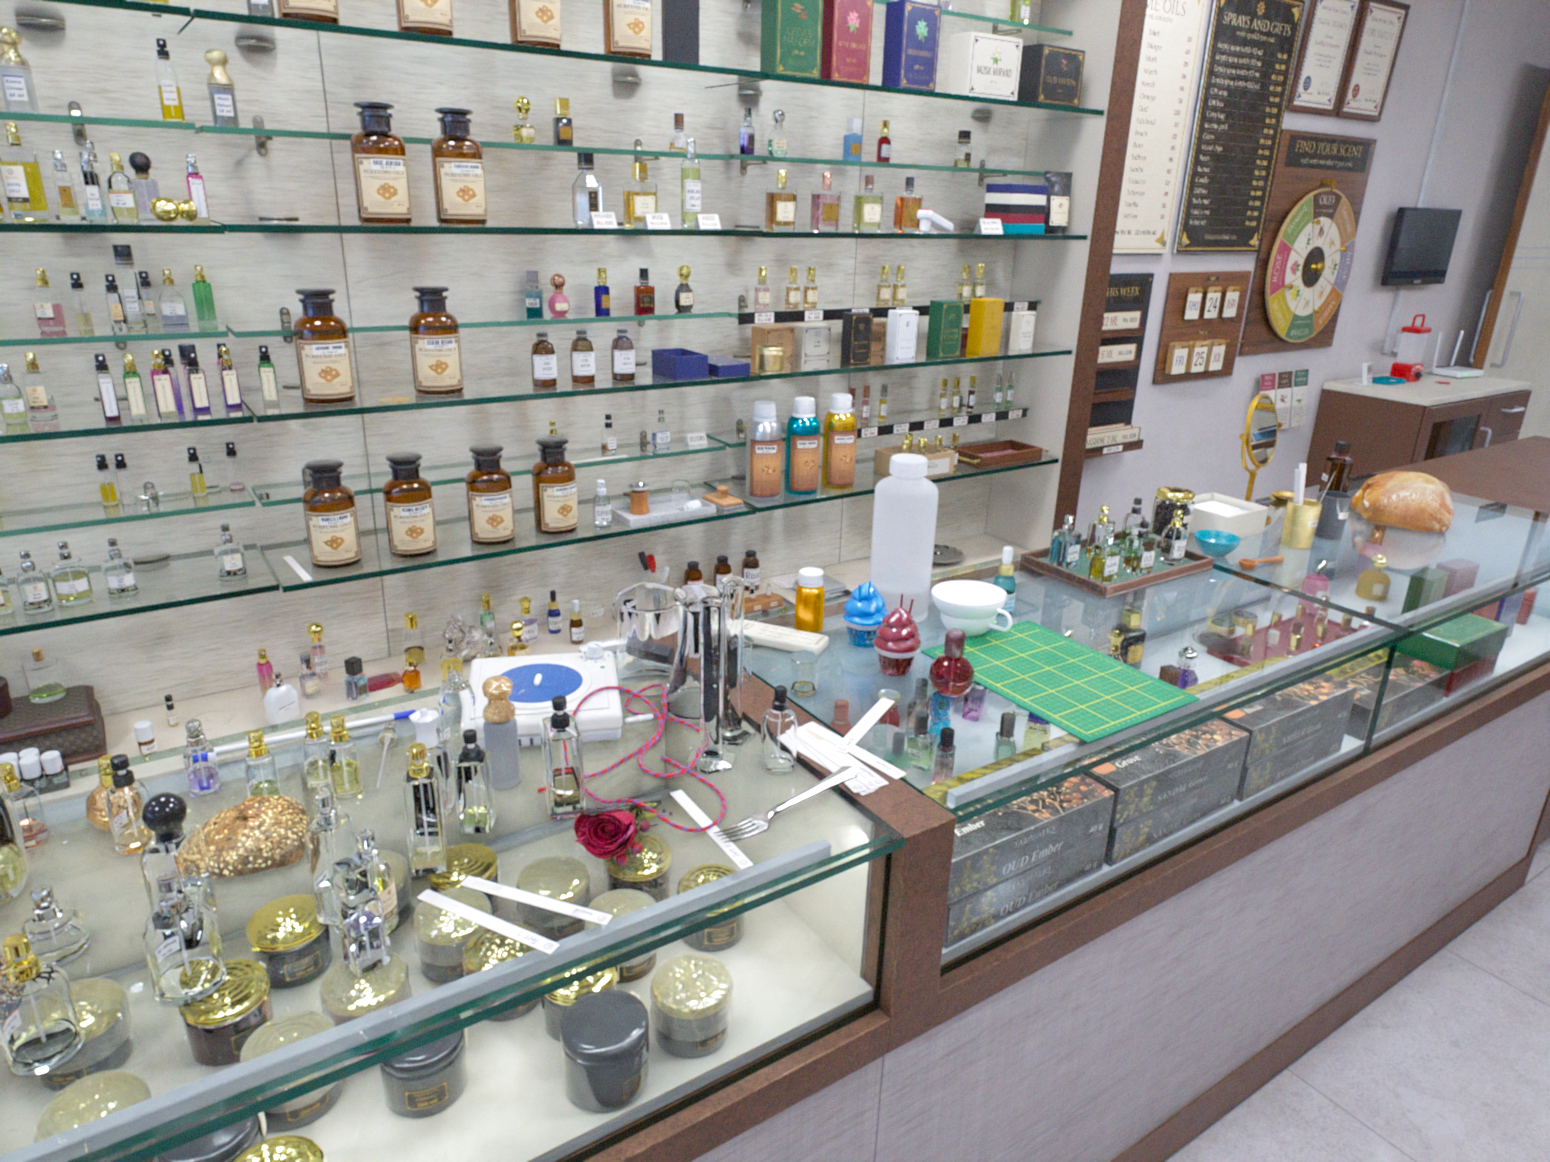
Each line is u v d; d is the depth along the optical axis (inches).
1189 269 130.53
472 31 75.01
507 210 80.37
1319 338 151.65
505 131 78.46
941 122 101.31
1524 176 162.33
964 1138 50.51
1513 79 161.27
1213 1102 67.26
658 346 91.43
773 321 91.62
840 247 99.14
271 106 69.46
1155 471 139.89
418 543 75.60
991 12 100.59
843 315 92.81
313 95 70.64
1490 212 170.43
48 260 65.28
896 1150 47.28
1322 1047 75.07
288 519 78.31
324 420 77.57
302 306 68.09
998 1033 49.21
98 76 63.86
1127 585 65.89
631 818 38.01
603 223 75.53
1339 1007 75.58
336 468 71.63
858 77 84.71
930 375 110.90
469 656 85.45
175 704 77.39
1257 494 156.59
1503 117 163.18
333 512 71.81
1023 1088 52.34
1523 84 163.50
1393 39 138.44
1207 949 59.75
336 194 73.49
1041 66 94.79
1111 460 133.67
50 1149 26.69
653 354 85.25
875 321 100.63
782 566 107.48
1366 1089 71.58
